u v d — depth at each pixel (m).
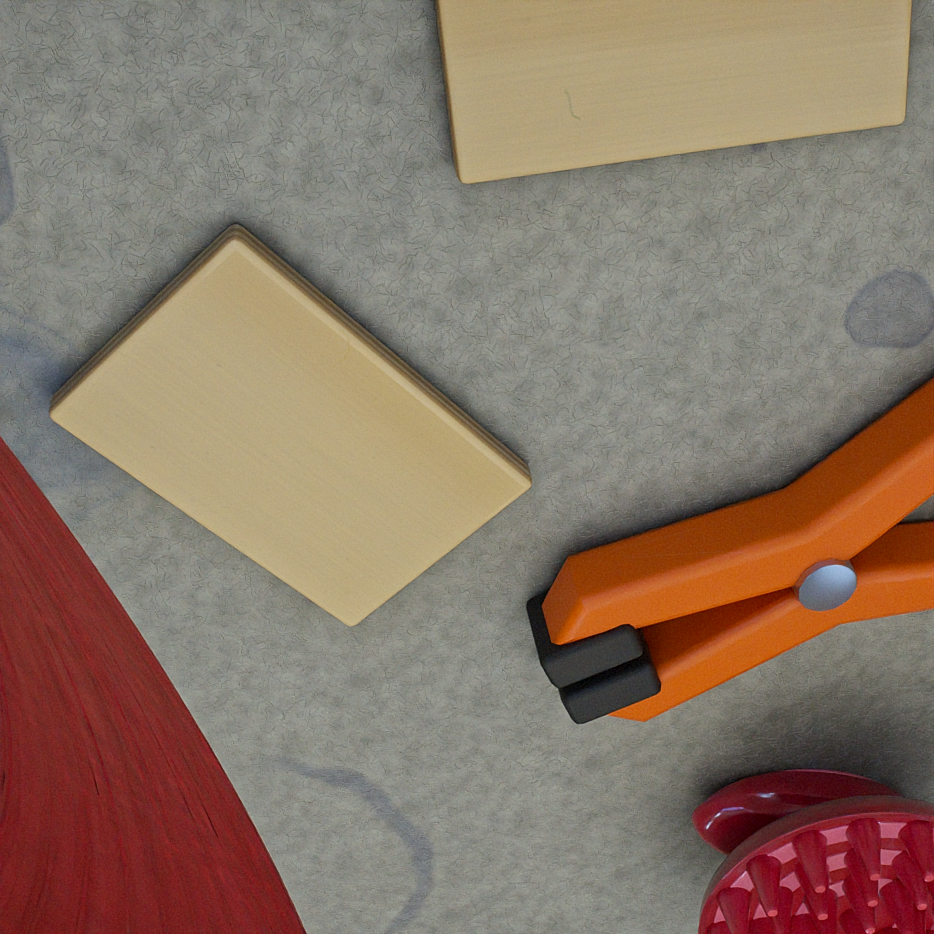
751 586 0.322
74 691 0.077
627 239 0.291
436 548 0.320
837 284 0.303
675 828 0.400
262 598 0.333
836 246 0.297
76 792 0.066
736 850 0.358
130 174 0.270
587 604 0.319
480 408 0.310
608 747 0.377
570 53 0.258
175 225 0.277
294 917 0.079
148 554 0.322
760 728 0.380
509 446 0.317
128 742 0.079
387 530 0.316
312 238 0.282
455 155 0.268
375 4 0.257
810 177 0.287
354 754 0.367
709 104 0.267
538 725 0.369
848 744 0.388
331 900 0.400
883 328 0.311
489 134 0.265
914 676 0.376
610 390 0.311
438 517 0.315
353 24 0.258
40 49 0.254
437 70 0.265
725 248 0.294
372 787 0.375
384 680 0.353
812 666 0.369
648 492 0.329
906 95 0.271
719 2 0.256
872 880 0.345
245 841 0.083
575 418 0.315
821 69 0.265
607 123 0.267
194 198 0.274
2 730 0.064
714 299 0.301
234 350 0.285
